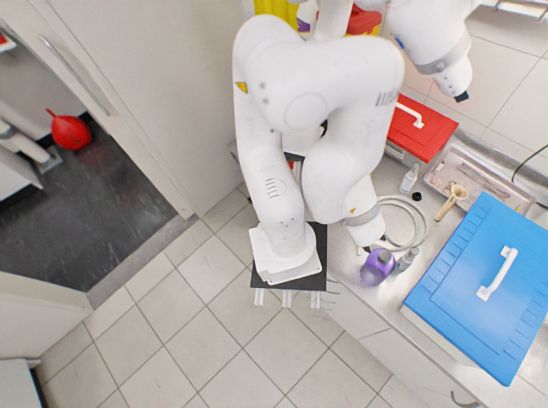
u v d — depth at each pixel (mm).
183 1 905
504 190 718
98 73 850
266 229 452
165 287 1585
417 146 700
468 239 526
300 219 444
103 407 1291
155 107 1089
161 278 1614
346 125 306
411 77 774
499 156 724
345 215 461
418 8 293
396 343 771
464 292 475
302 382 1298
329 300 1064
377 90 255
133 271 1648
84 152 2218
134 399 1300
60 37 740
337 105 265
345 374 1301
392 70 245
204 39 1053
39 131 2169
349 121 299
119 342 1443
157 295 1564
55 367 1399
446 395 772
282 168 426
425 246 661
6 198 1958
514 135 665
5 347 1241
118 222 1834
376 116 286
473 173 752
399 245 659
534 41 520
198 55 1081
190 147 1373
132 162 2101
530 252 499
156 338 1444
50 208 1949
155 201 1894
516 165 704
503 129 676
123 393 1316
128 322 1495
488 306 459
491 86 628
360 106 274
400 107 731
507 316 448
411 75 769
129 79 940
